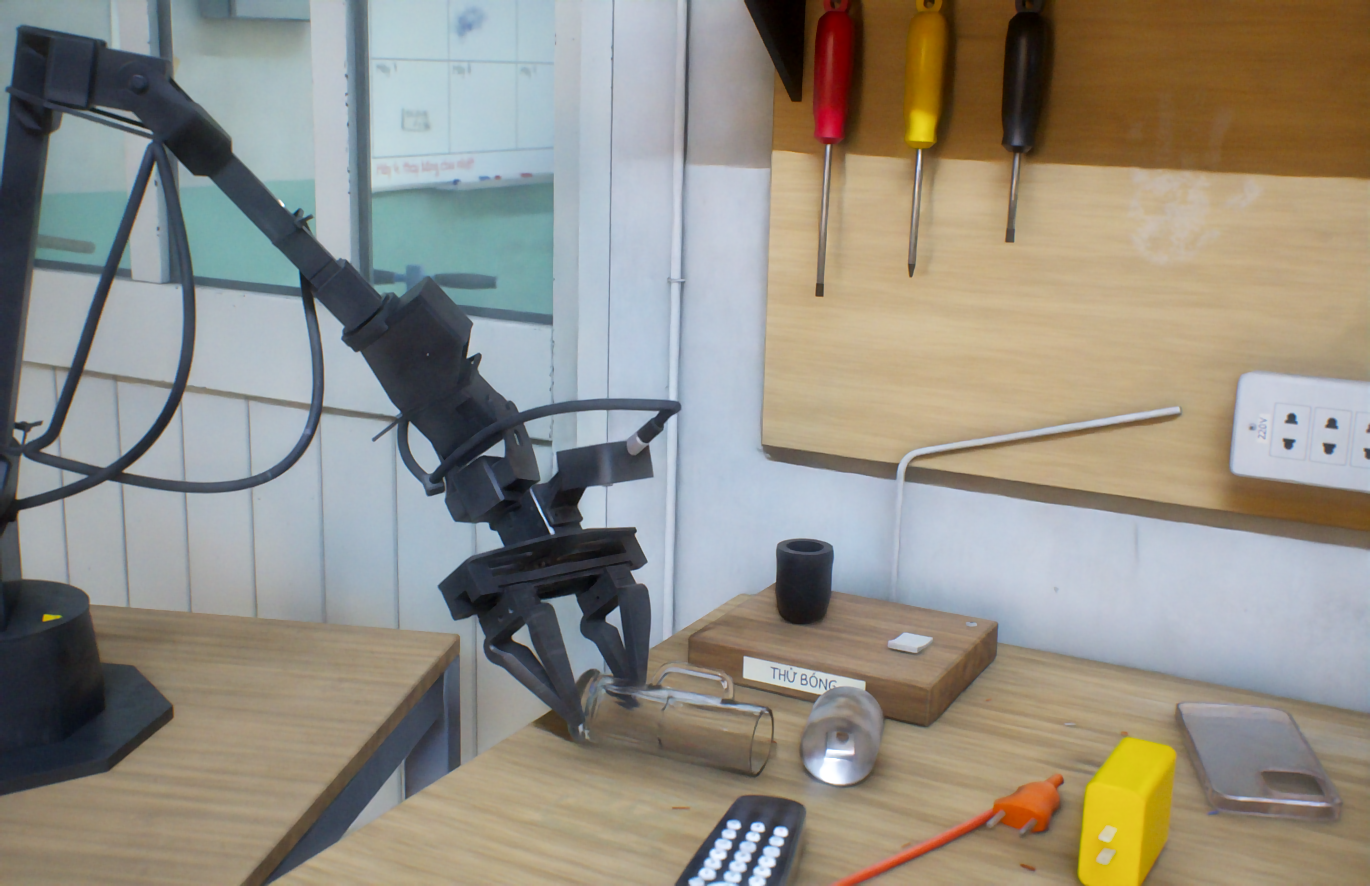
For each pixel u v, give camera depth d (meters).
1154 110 1.070
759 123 1.228
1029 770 0.985
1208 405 1.089
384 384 1.030
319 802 0.945
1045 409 1.144
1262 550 1.108
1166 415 1.097
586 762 0.981
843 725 0.951
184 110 0.924
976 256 1.147
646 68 1.265
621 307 1.317
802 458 1.265
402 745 1.098
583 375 1.346
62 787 0.944
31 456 0.956
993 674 1.141
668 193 1.276
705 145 1.253
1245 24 1.033
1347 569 1.083
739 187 1.246
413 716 1.118
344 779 0.985
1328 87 1.016
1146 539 1.146
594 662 1.397
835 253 1.199
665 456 1.324
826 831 0.899
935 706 1.051
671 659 1.156
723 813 0.918
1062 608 1.185
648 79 1.266
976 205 1.140
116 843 0.878
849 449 1.224
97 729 1.005
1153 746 0.877
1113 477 1.130
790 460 1.270
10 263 0.945
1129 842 0.828
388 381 1.029
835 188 1.189
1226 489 1.094
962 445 1.172
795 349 1.230
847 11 1.135
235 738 1.018
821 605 1.141
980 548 1.208
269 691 1.095
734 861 0.817
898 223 1.171
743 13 1.217
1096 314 1.114
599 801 0.929
